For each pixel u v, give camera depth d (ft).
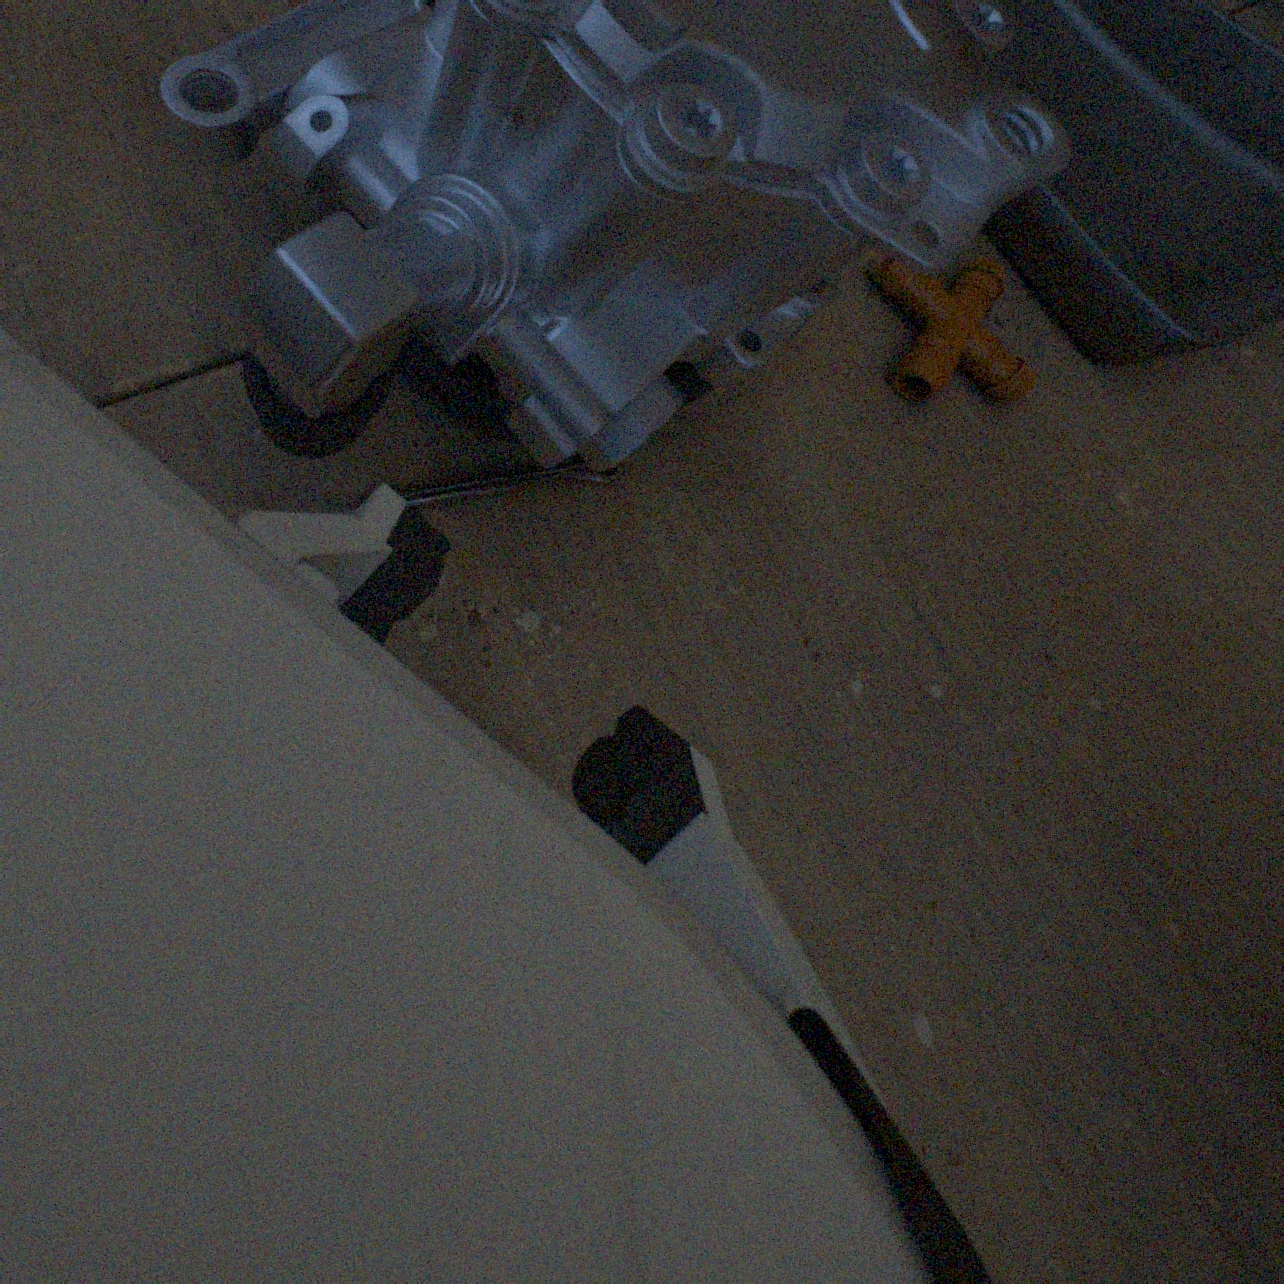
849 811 0.628
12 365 0.196
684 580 0.663
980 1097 0.592
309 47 0.539
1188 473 0.900
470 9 0.358
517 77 0.384
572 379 0.458
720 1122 0.182
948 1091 0.586
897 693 0.682
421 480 0.627
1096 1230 0.594
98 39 0.697
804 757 0.634
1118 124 1.133
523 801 0.201
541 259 0.445
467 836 0.177
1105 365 0.940
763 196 0.368
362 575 0.317
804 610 0.687
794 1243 0.183
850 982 0.585
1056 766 0.702
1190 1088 0.642
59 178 0.635
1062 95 1.127
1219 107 1.140
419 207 0.423
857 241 0.375
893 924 0.608
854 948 0.593
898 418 0.808
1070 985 0.637
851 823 0.625
